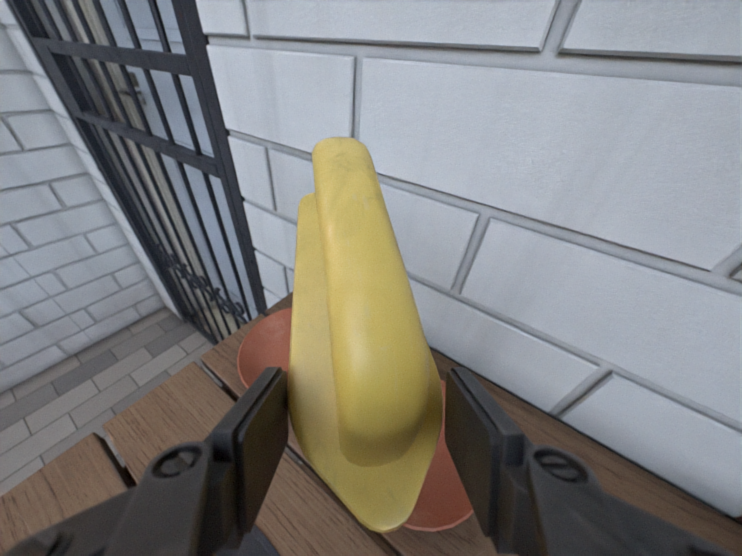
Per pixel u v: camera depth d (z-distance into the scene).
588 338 0.241
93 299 1.215
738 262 0.169
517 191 0.216
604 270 0.208
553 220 0.212
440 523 0.210
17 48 0.789
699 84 0.143
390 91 0.236
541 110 0.184
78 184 1.024
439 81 0.210
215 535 0.060
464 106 0.209
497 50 0.186
